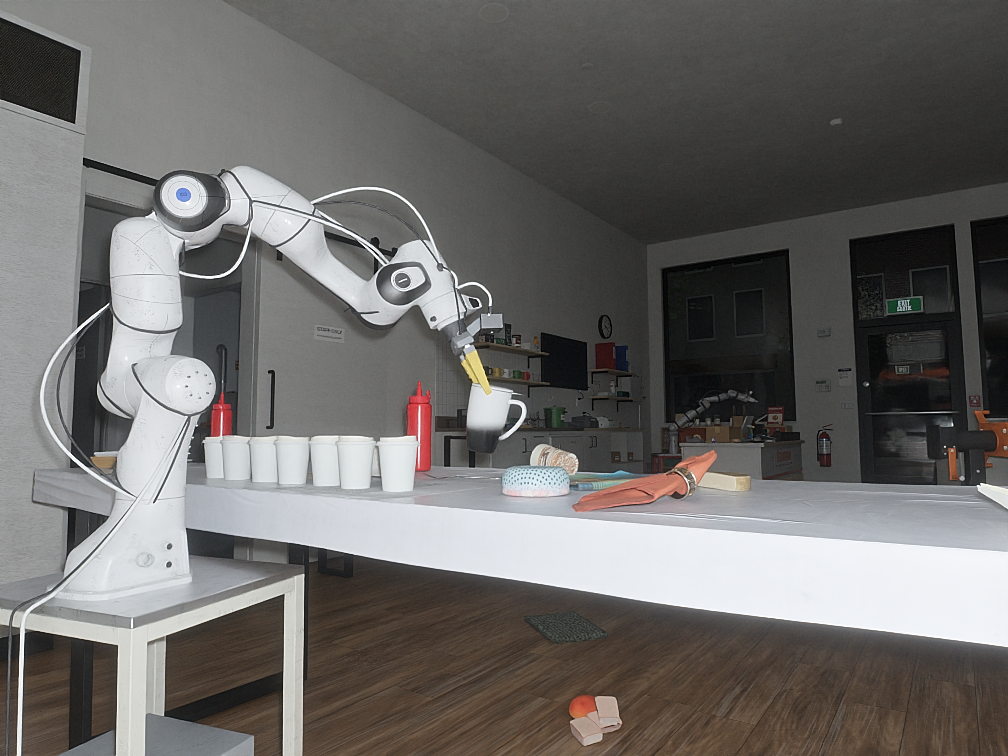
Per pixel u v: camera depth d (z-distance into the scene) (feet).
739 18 13.568
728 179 22.479
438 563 3.091
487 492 3.861
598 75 15.833
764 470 17.590
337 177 15.179
